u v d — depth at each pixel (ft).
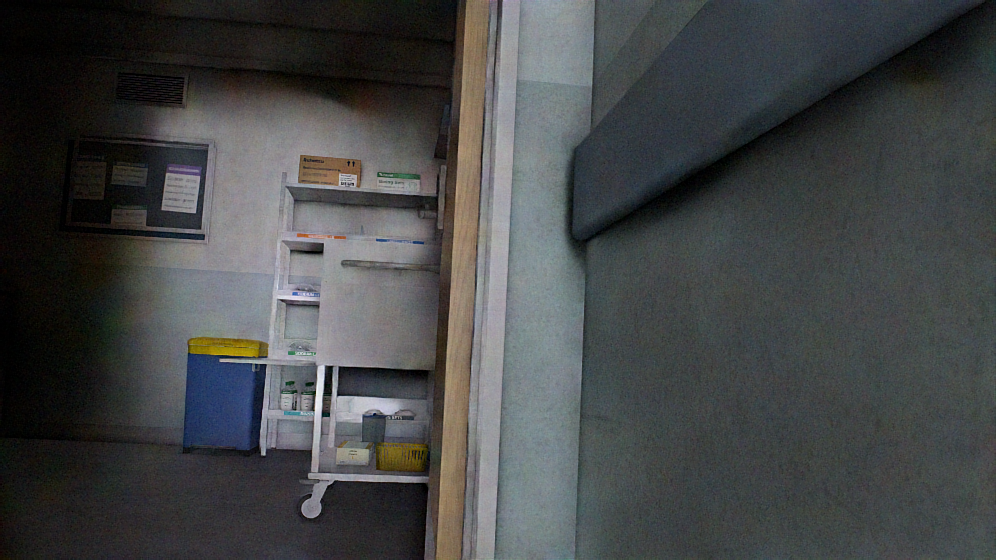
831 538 1.734
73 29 15.819
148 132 15.833
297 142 16.215
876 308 1.625
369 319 9.273
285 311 15.813
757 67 1.919
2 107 15.494
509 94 4.192
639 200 2.908
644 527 2.993
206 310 15.666
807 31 1.682
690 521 2.547
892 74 1.614
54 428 15.065
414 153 16.519
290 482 11.724
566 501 4.072
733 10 2.082
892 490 1.533
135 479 11.218
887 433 1.562
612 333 3.605
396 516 9.650
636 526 3.088
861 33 1.475
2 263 15.226
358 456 9.808
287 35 16.393
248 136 16.093
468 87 4.624
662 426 2.869
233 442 14.245
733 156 2.390
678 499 2.665
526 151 4.216
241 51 16.234
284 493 10.796
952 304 1.398
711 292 2.497
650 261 3.123
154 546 7.568
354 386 15.914
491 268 4.092
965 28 1.401
